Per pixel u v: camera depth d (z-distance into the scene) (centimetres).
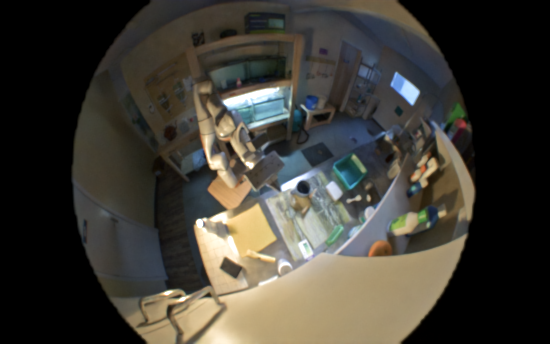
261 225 67.7
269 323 5.7
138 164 119.0
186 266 109.8
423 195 24.7
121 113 60.1
